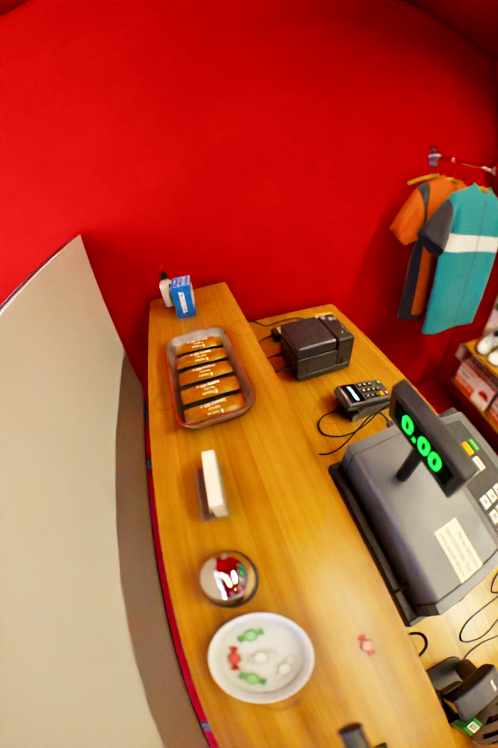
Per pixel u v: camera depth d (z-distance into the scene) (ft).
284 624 0.827
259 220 2.873
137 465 2.603
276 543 1.131
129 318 3.158
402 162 2.693
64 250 1.843
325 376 2.818
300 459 1.452
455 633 0.933
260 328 3.554
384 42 1.408
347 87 1.915
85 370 1.971
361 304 4.153
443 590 0.830
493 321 4.265
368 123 2.271
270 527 1.192
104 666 0.710
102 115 1.592
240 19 1.163
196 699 2.148
